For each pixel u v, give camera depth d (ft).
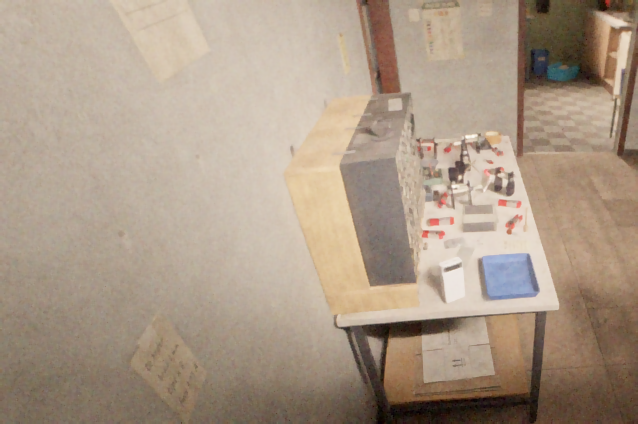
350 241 4.039
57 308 1.382
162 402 1.906
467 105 11.744
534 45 19.865
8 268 1.240
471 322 7.169
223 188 2.507
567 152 13.305
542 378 7.318
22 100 1.324
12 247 1.255
